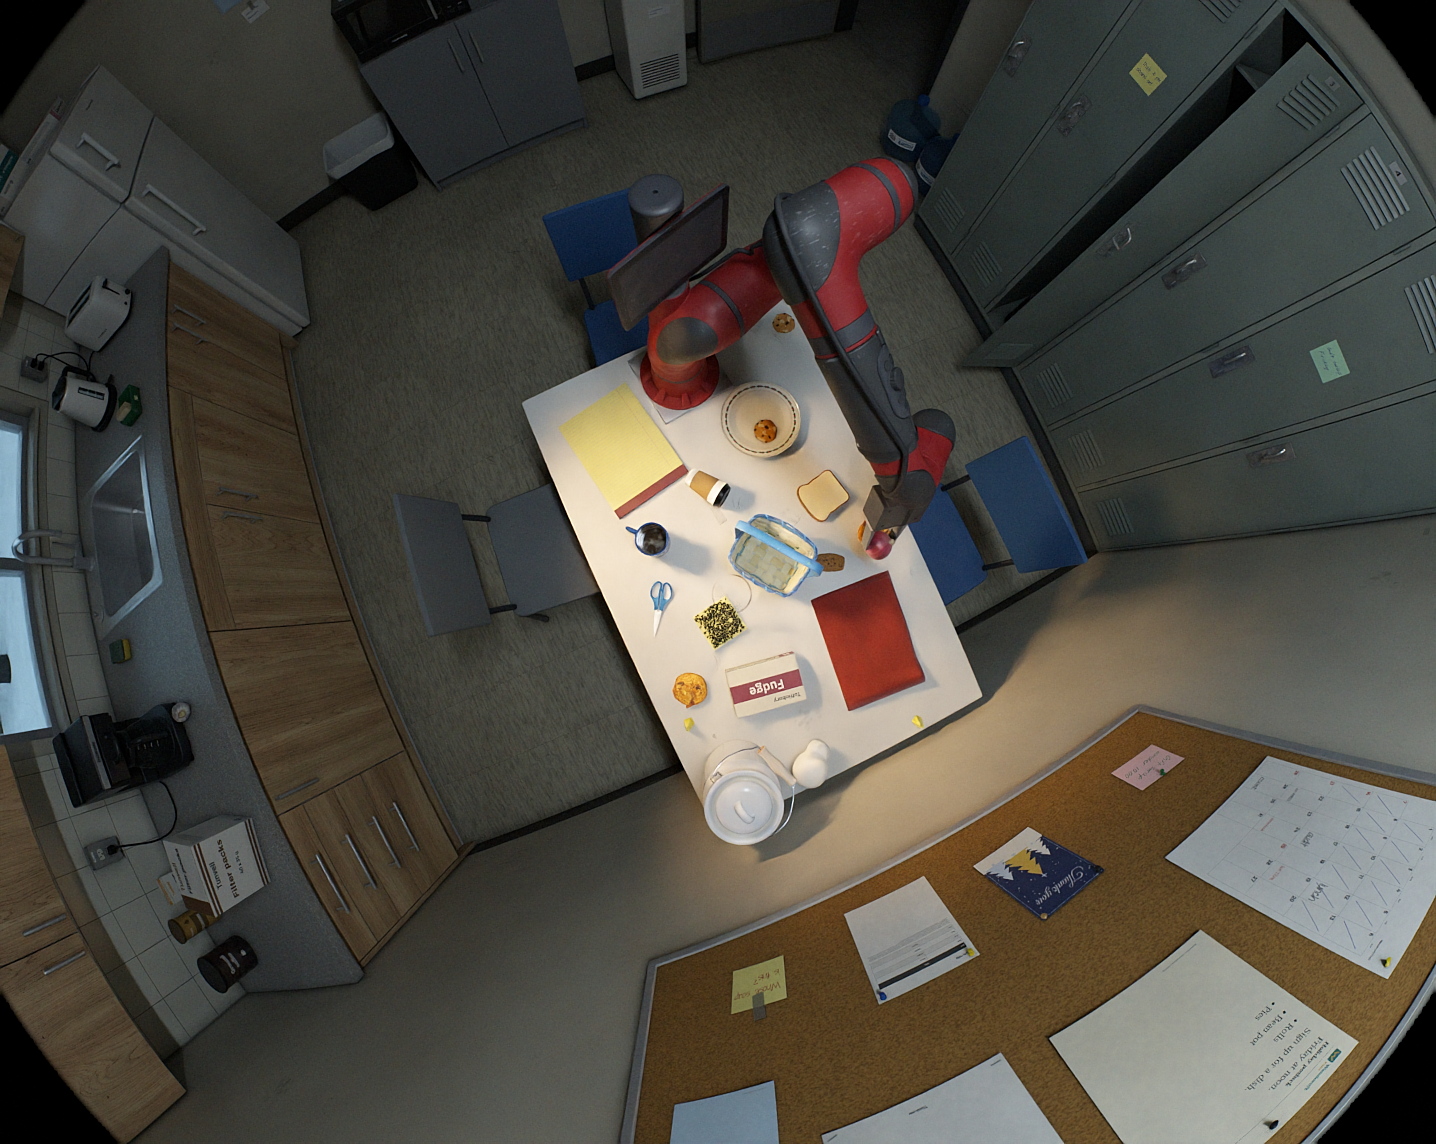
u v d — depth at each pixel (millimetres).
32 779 552
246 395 1508
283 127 1461
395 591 1898
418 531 1127
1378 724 345
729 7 1783
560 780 1861
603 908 1026
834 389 617
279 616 1366
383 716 1677
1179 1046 233
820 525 1199
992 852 672
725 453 1207
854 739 1166
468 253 2004
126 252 962
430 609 1083
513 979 835
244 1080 487
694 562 1188
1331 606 620
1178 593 1125
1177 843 470
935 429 742
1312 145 440
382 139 1647
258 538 1386
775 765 999
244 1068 531
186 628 982
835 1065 430
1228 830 425
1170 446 1315
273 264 1695
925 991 485
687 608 1180
